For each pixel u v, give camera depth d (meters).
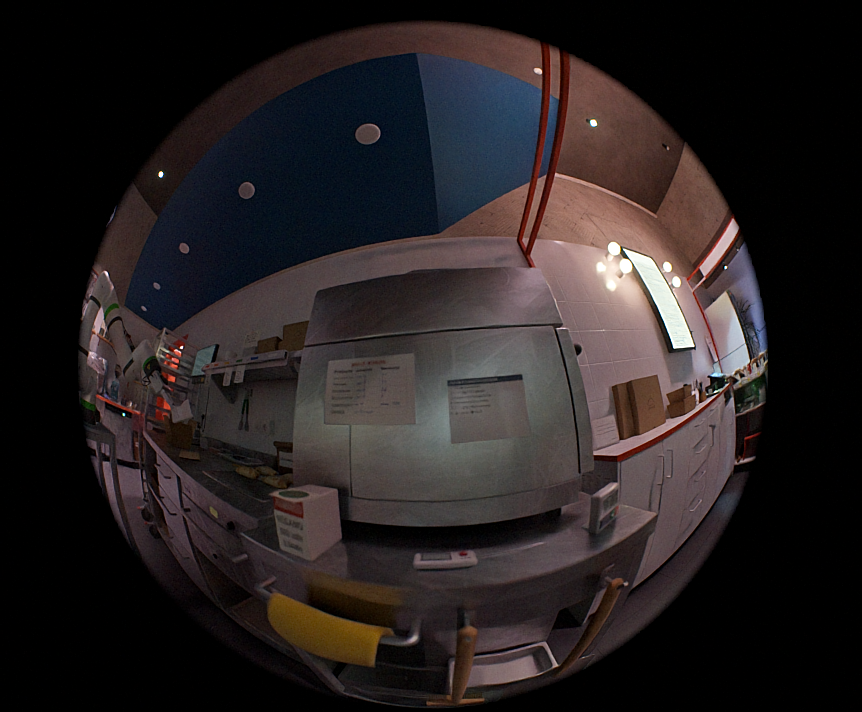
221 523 0.260
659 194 0.975
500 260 1.153
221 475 0.390
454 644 0.198
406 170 0.825
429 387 0.392
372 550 0.248
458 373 0.395
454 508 0.310
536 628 0.180
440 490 0.325
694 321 0.785
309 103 0.300
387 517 0.315
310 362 0.444
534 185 0.763
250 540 0.178
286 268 1.417
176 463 0.321
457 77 0.295
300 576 0.158
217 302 1.527
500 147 0.932
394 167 0.800
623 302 0.959
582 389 0.351
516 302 0.434
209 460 0.567
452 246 1.236
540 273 0.457
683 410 0.499
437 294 0.464
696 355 0.696
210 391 1.115
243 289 1.468
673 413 0.584
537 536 0.238
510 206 1.377
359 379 0.413
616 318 0.929
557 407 0.346
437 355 0.412
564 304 1.000
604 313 0.951
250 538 0.181
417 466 0.345
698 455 0.303
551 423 0.338
